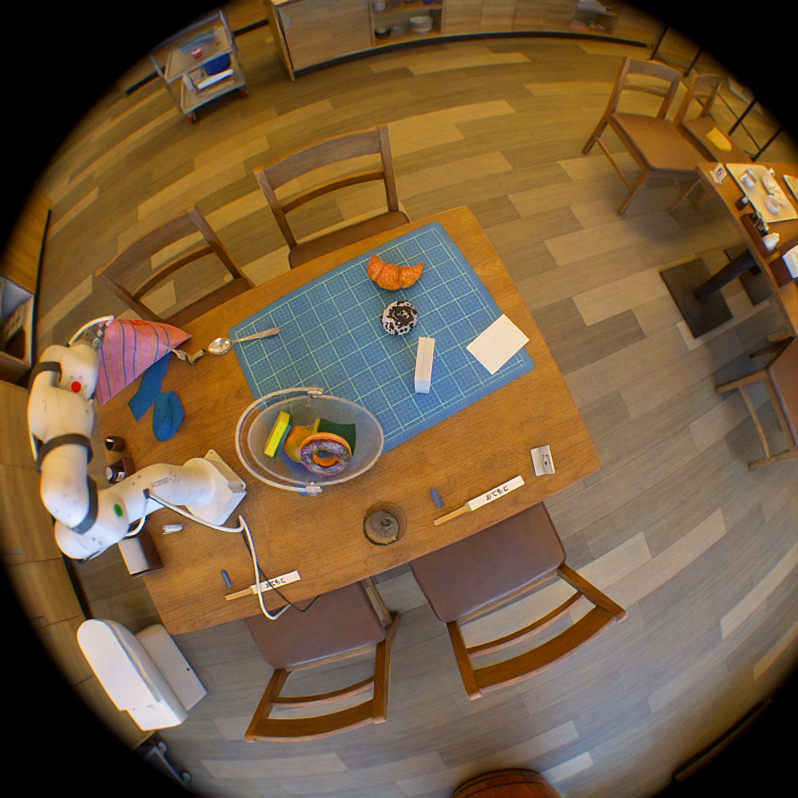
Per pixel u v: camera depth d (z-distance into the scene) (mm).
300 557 858
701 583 1531
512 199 1829
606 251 1794
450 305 958
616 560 1555
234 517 868
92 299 1719
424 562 1128
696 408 1673
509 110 1958
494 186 1840
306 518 873
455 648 958
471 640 1494
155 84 2106
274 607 835
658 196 1881
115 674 1002
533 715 1424
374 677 905
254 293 960
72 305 1714
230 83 1787
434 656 1479
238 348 932
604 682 1451
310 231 1778
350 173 1842
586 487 1607
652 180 1903
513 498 890
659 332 1730
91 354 504
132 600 1461
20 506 1172
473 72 2031
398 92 1972
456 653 931
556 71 2075
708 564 1547
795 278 930
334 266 973
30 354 1558
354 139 991
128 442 889
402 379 926
